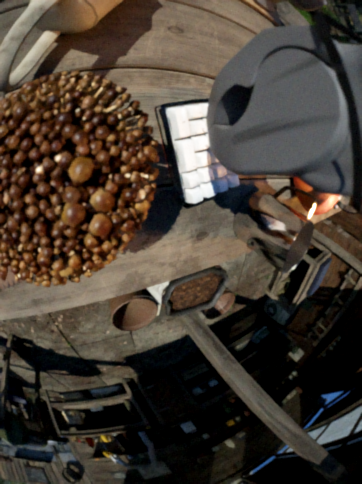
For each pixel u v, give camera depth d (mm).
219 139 103
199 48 151
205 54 160
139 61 140
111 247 105
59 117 59
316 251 2100
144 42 125
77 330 1282
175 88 177
